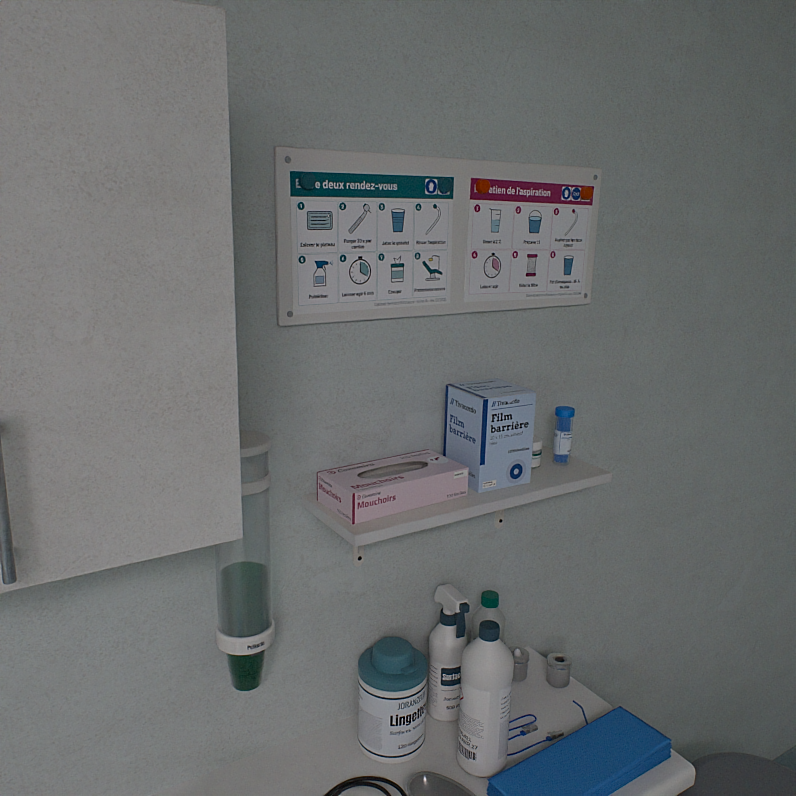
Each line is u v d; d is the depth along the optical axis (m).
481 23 1.218
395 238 1.204
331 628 1.324
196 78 0.721
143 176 0.715
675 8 1.448
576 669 1.743
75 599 1.063
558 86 1.334
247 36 1.021
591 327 1.517
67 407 0.723
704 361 1.750
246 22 1.016
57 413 0.720
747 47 1.589
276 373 1.156
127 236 0.719
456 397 1.284
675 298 1.642
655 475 1.744
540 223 1.364
